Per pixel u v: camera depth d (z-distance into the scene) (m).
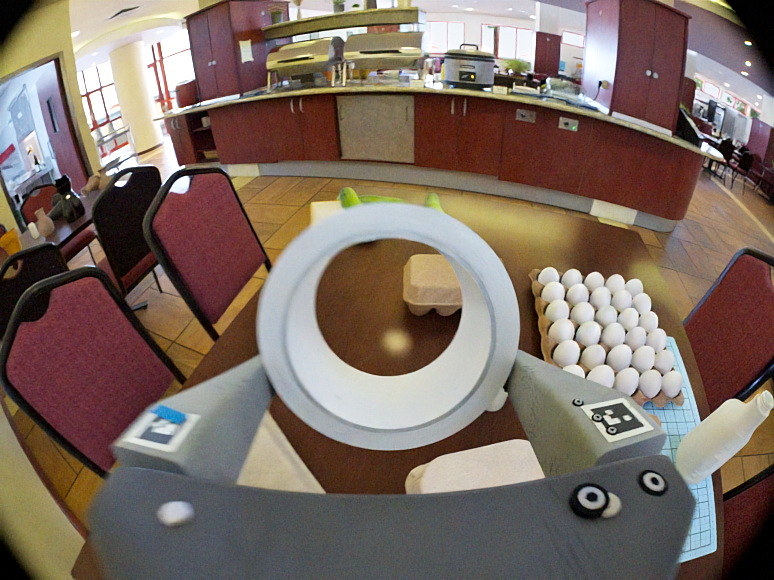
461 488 0.272
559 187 2.371
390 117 2.480
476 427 0.432
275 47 2.290
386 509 0.050
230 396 0.098
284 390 0.127
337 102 2.535
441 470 0.289
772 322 0.395
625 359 0.427
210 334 0.931
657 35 1.204
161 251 0.762
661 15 1.079
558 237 0.791
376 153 2.734
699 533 0.220
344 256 0.755
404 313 0.610
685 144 1.539
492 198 2.629
